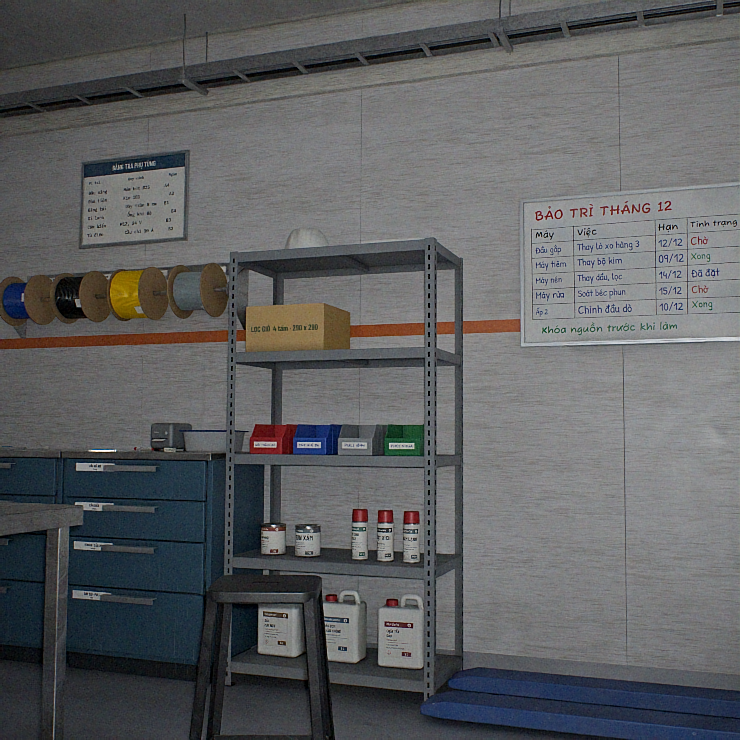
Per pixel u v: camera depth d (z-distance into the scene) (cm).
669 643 357.4
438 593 390.7
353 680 353.8
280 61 411.0
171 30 445.2
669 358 365.1
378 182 413.8
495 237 393.3
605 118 380.7
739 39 364.1
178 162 449.5
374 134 416.2
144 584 383.1
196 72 425.9
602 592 367.5
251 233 434.4
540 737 310.6
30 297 443.5
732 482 353.8
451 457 373.9
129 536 387.3
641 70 377.0
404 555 361.0
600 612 367.2
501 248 392.0
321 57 404.1
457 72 400.4
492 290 392.1
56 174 476.7
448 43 399.9
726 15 360.7
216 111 445.9
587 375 375.7
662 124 372.6
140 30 445.3
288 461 370.0
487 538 385.1
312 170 425.7
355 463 360.0
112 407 454.3
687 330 361.8
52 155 478.5
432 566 346.0
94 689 365.7
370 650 393.5
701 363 360.8
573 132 384.9
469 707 320.1
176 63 456.0
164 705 344.8
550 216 383.9
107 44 461.5
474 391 391.6
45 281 453.9
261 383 426.9
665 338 364.5
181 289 414.3
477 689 357.0
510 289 389.4
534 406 382.3
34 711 335.8
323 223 421.8
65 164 475.2
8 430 475.5
